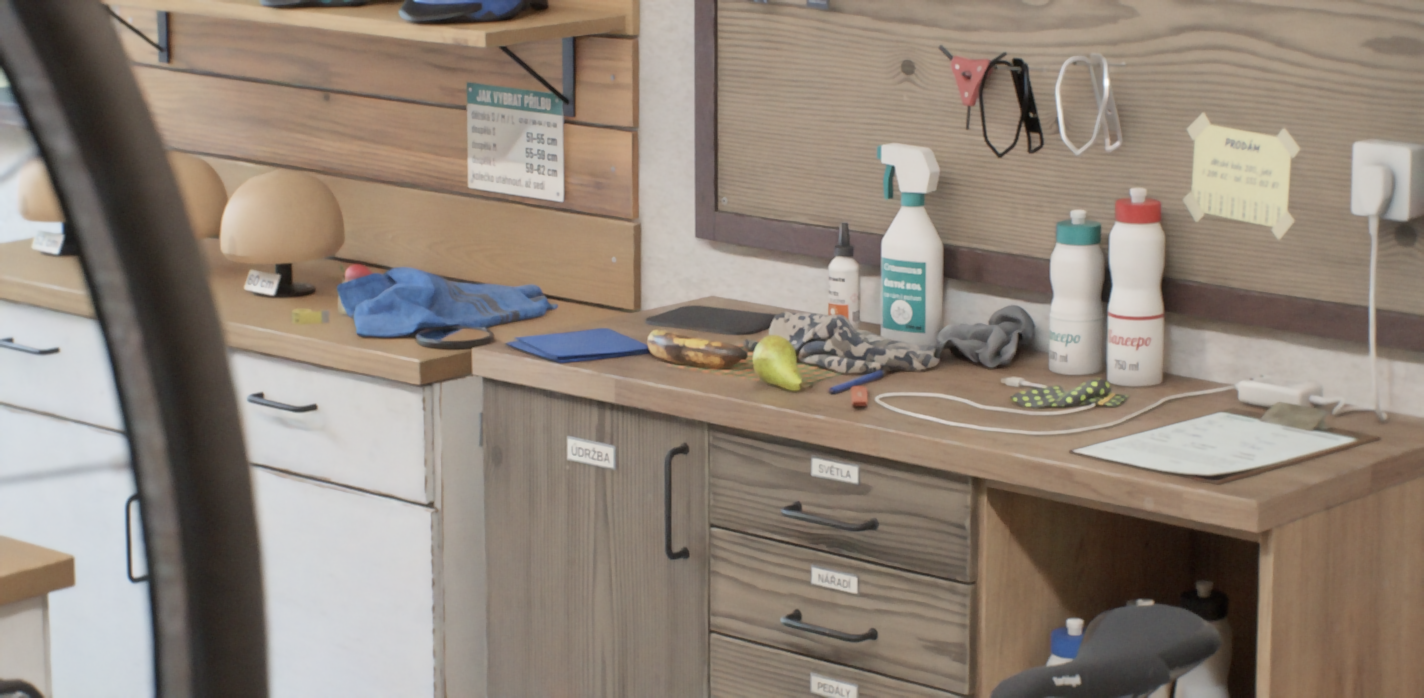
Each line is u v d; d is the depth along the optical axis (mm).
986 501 4395
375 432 5172
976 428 4432
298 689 5366
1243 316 4631
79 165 1079
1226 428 4419
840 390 4643
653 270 5376
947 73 4919
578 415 4829
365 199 5761
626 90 5340
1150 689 3320
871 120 5021
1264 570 4128
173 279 1073
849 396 4621
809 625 4544
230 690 1088
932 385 4685
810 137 5102
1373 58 4459
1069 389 4660
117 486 5600
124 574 5617
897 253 4920
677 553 4710
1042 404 4554
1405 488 4330
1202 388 4664
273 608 5381
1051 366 4762
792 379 4639
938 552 4432
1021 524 4456
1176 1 4648
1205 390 4652
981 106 4762
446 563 5146
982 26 4867
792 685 4628
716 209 5239
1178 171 4680
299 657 5354
